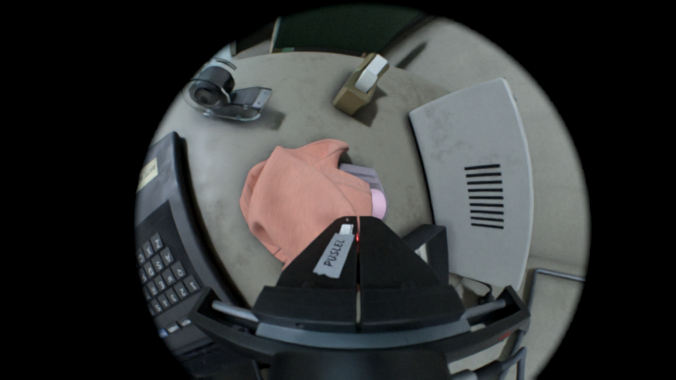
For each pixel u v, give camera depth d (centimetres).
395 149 24.1
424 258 30.3
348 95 15.0
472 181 20.3
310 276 6.3
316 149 17.1
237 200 13.4
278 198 13.9
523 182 13.4
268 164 13.3
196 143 9.3
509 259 18.6
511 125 11.3
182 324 7.6
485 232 21.5
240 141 12.5
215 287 11.0
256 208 12.4
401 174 25.3
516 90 19.6
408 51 38.7
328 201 13.0
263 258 15.6
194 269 9.6
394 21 18.8
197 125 8.6
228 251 13.3
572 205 18.5
